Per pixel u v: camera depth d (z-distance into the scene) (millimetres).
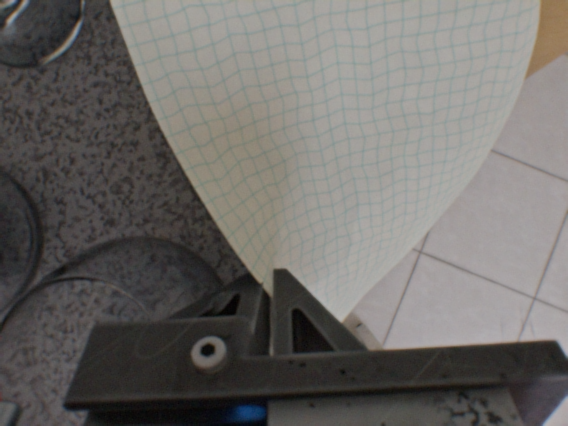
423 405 65
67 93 255
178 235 249
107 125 253
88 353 74
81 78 255
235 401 68
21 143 254
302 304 112
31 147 254
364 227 149
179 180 250
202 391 67
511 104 143
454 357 68
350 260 155
